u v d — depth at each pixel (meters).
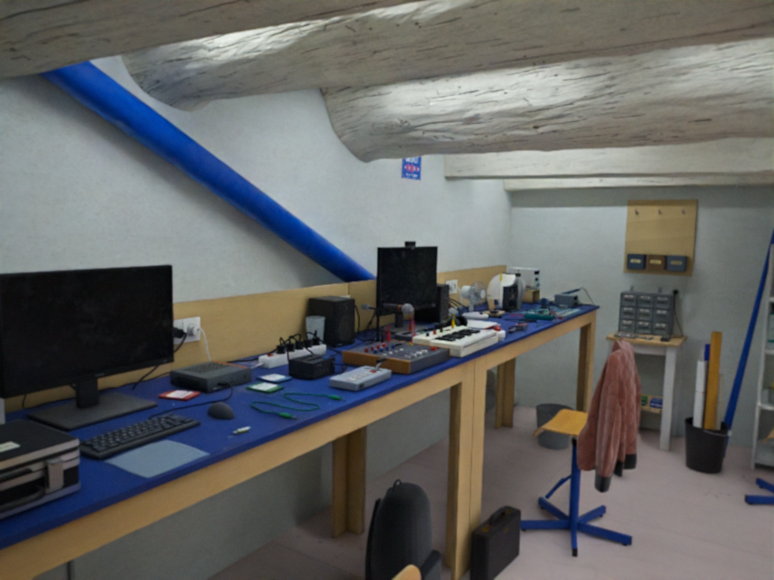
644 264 4.591
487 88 2.600
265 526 2.931
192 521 2.553
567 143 2.700
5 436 1.201
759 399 3.905
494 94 2.600
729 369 4.408
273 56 1.792
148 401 1.783
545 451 4.227
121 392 1.913
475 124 2.769
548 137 2.683
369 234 3.471
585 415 3.198
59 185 1.982
